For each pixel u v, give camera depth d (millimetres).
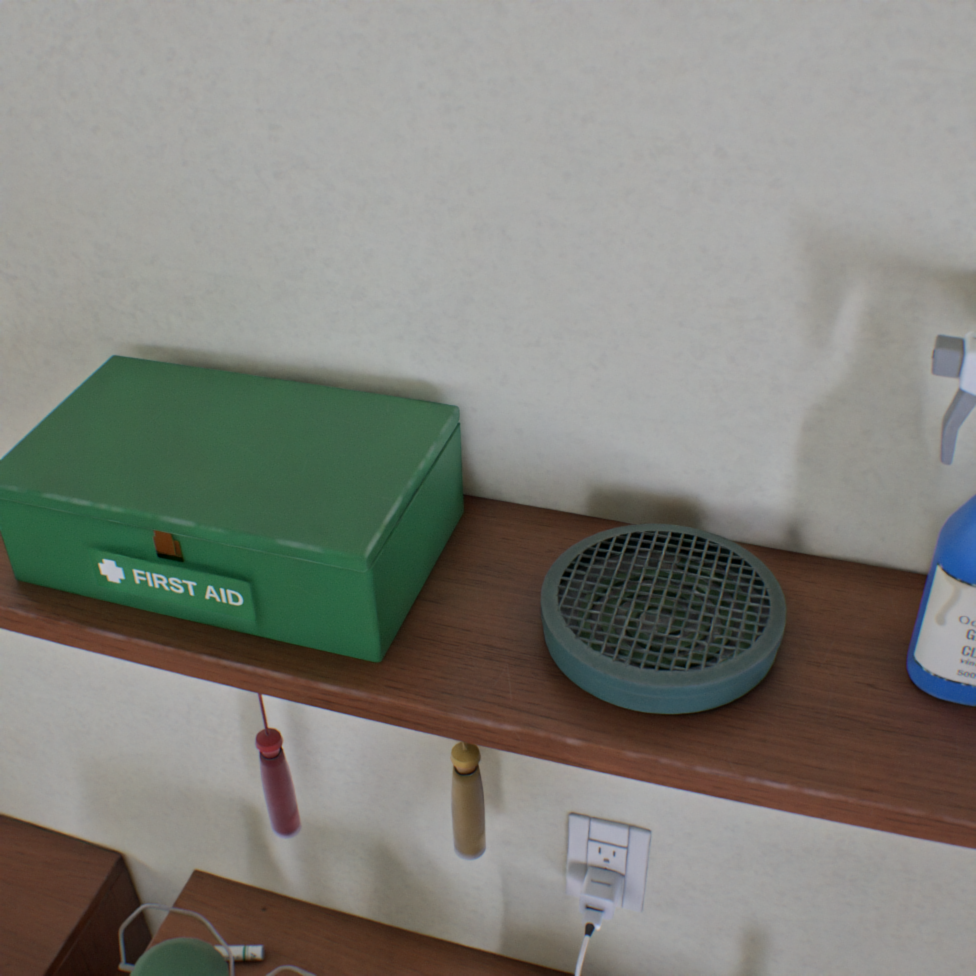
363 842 1126
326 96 698
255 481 710
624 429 768
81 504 700
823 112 613
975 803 607
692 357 723
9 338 894
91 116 756
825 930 994
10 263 850
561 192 688
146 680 1087
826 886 961
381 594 687
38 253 836
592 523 808
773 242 664
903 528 744
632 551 773
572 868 1039
